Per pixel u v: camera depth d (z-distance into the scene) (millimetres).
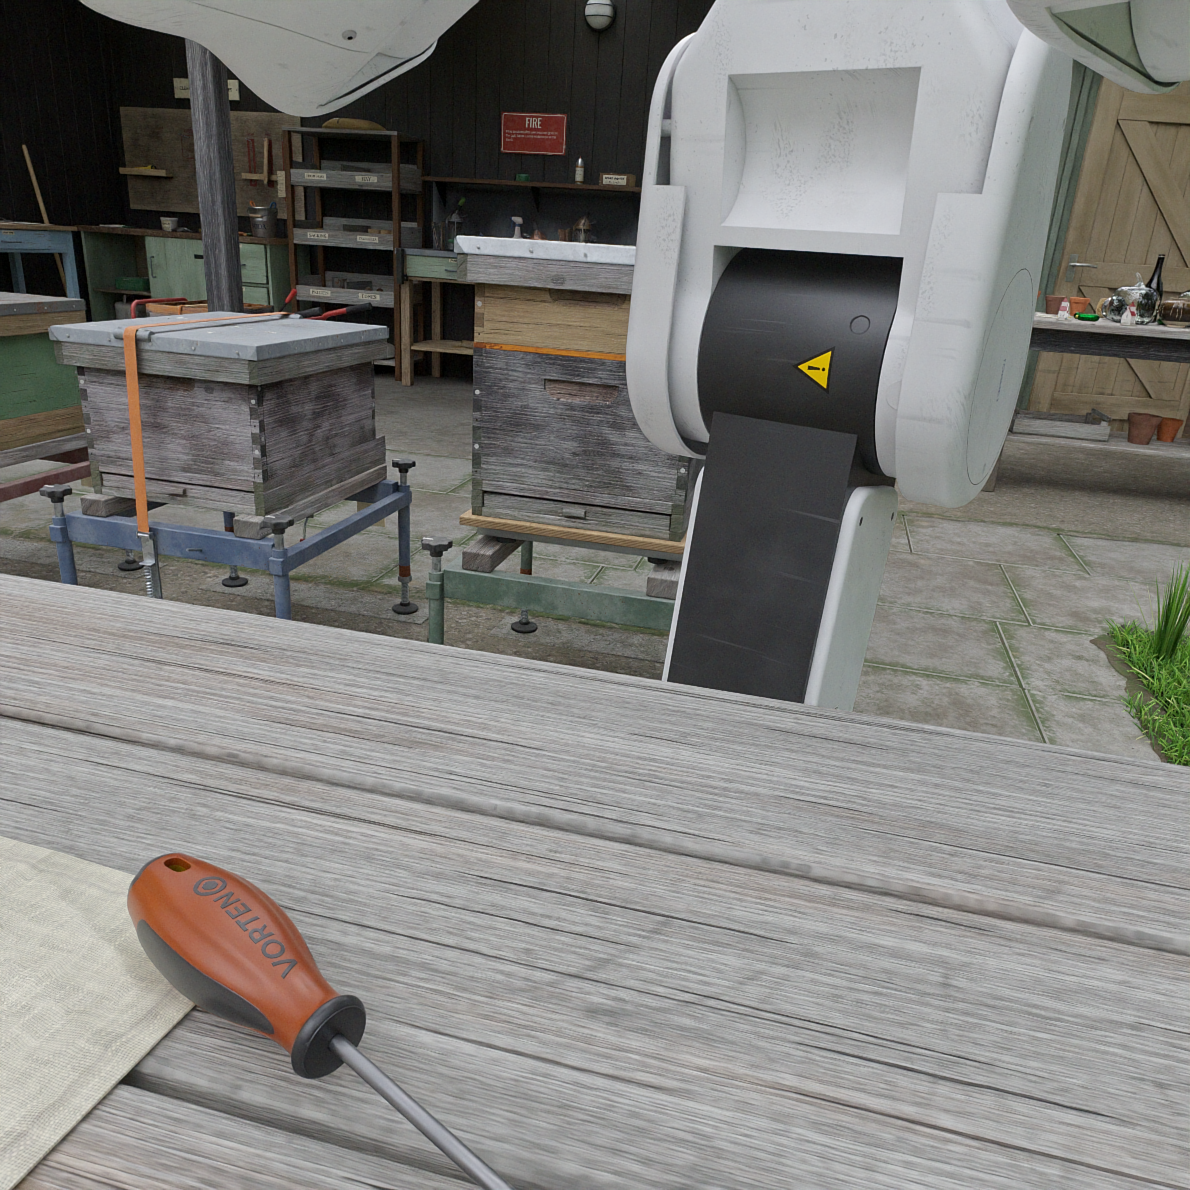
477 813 310
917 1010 235
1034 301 578
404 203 6399
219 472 1916
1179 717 2166
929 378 501
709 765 340
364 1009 203
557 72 5892
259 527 1901
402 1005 226
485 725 358
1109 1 273
